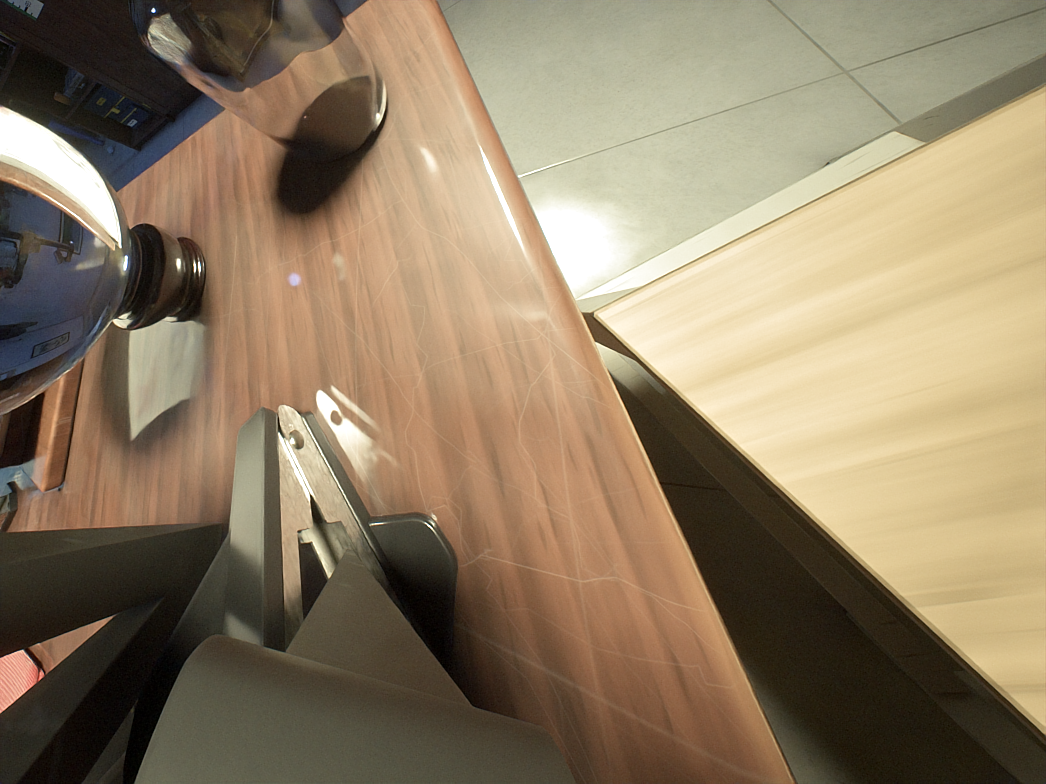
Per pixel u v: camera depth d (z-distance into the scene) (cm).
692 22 60.9
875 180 12.7
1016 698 9.5
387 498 7.7
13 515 21.6
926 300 11.6
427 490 7.3
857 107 47.8
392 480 7.7
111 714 5.1
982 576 10.1
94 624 13.7
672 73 61.1
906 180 12.3
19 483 22.5
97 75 155.7
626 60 65.8
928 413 11.1
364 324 9.1
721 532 47.1
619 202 61.8
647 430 53.5
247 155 14.3
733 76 56.2
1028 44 41.0
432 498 7.2
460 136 8.5
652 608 5.0
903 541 10.9
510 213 7.5
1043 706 9.3
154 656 5.8
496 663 6.0
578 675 5.3
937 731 35.9
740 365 13.7
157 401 14.4
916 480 11.0
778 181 50.8
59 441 18.4
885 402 11.6
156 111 183.2
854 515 11.5
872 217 12.6
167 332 15.1
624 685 5.0
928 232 11.8
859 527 11.4
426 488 7.3
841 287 12.7
